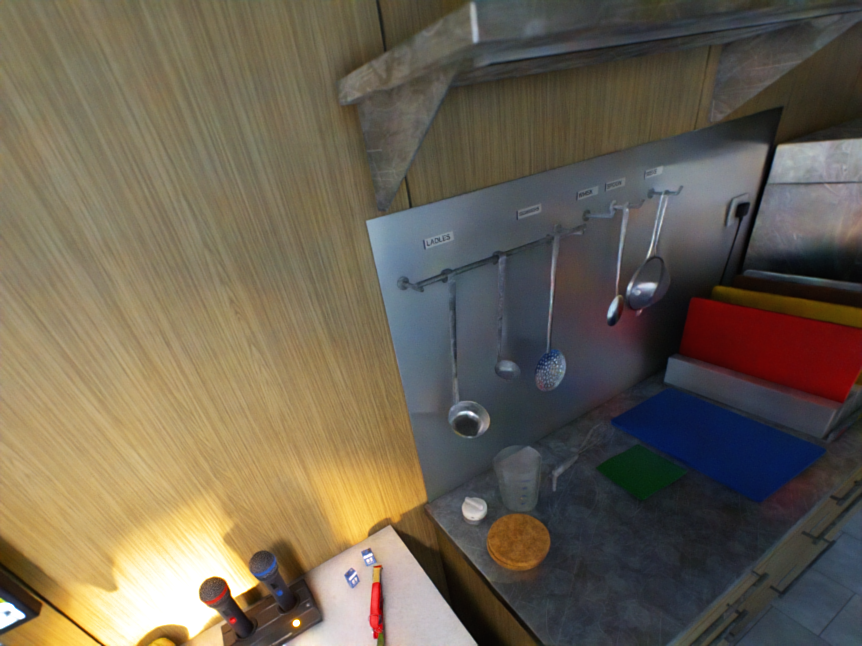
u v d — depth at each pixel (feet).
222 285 2.208
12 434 2.020
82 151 1.725
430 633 2.853
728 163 3.965
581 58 2.252
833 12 2.335
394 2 2.056
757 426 3.898
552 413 4.265
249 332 2.384
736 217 4.387
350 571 3.205
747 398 4.060
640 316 4.321
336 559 3.513
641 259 3.919
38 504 2.211
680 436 3.964
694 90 3.346
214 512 2.772
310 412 2.817
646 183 3.509
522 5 1.268
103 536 2.462
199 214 2.023
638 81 3.024
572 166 3.035
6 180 1.651
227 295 2.242
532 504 3.641
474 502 3.520
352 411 2.991
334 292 2.540
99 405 2.157
